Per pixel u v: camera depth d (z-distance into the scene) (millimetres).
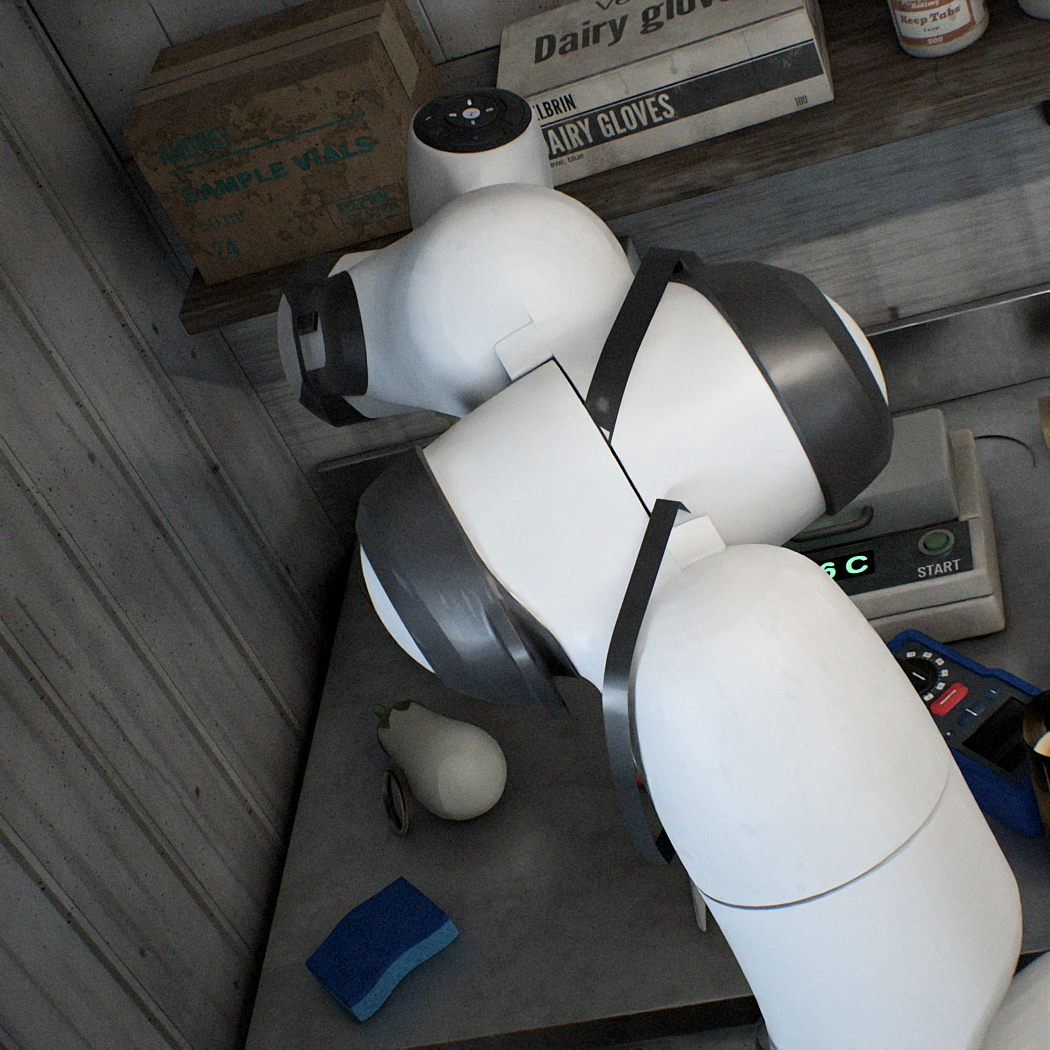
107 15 1625
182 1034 1503
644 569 745
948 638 1570
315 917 1618
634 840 783
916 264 1720
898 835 736
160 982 1499
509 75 1489
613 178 1480
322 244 1548
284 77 1471
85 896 1429
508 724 1699
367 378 990
